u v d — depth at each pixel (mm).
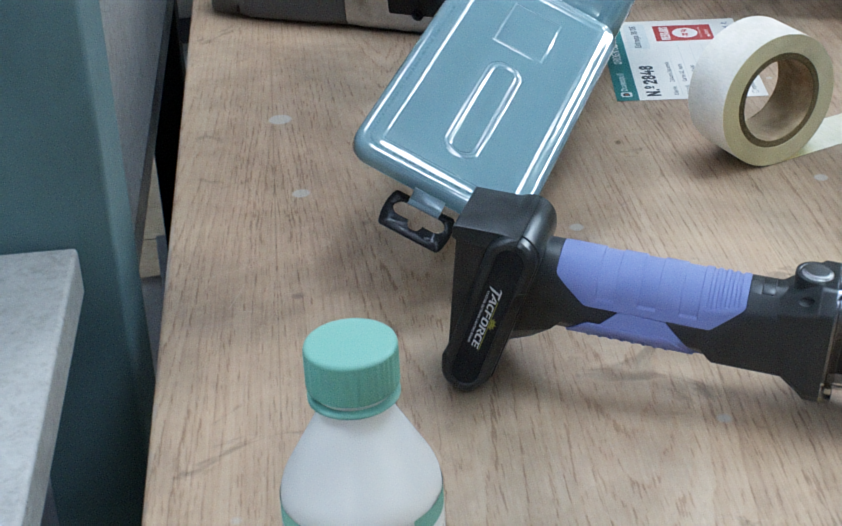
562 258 729
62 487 929
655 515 677
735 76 936
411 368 782
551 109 881
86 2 831
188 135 1032
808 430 731
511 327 742
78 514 939
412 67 864
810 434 728
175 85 1609
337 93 1091
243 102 1079
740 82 940
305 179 972
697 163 985
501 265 721
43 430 714
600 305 729
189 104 1077
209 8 1246
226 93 1093
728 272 725
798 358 711
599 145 1010
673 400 754
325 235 907
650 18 1213
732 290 717
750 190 950
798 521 672
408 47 1166
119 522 947
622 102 1071
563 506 683
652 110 1058
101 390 905
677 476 701
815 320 699
